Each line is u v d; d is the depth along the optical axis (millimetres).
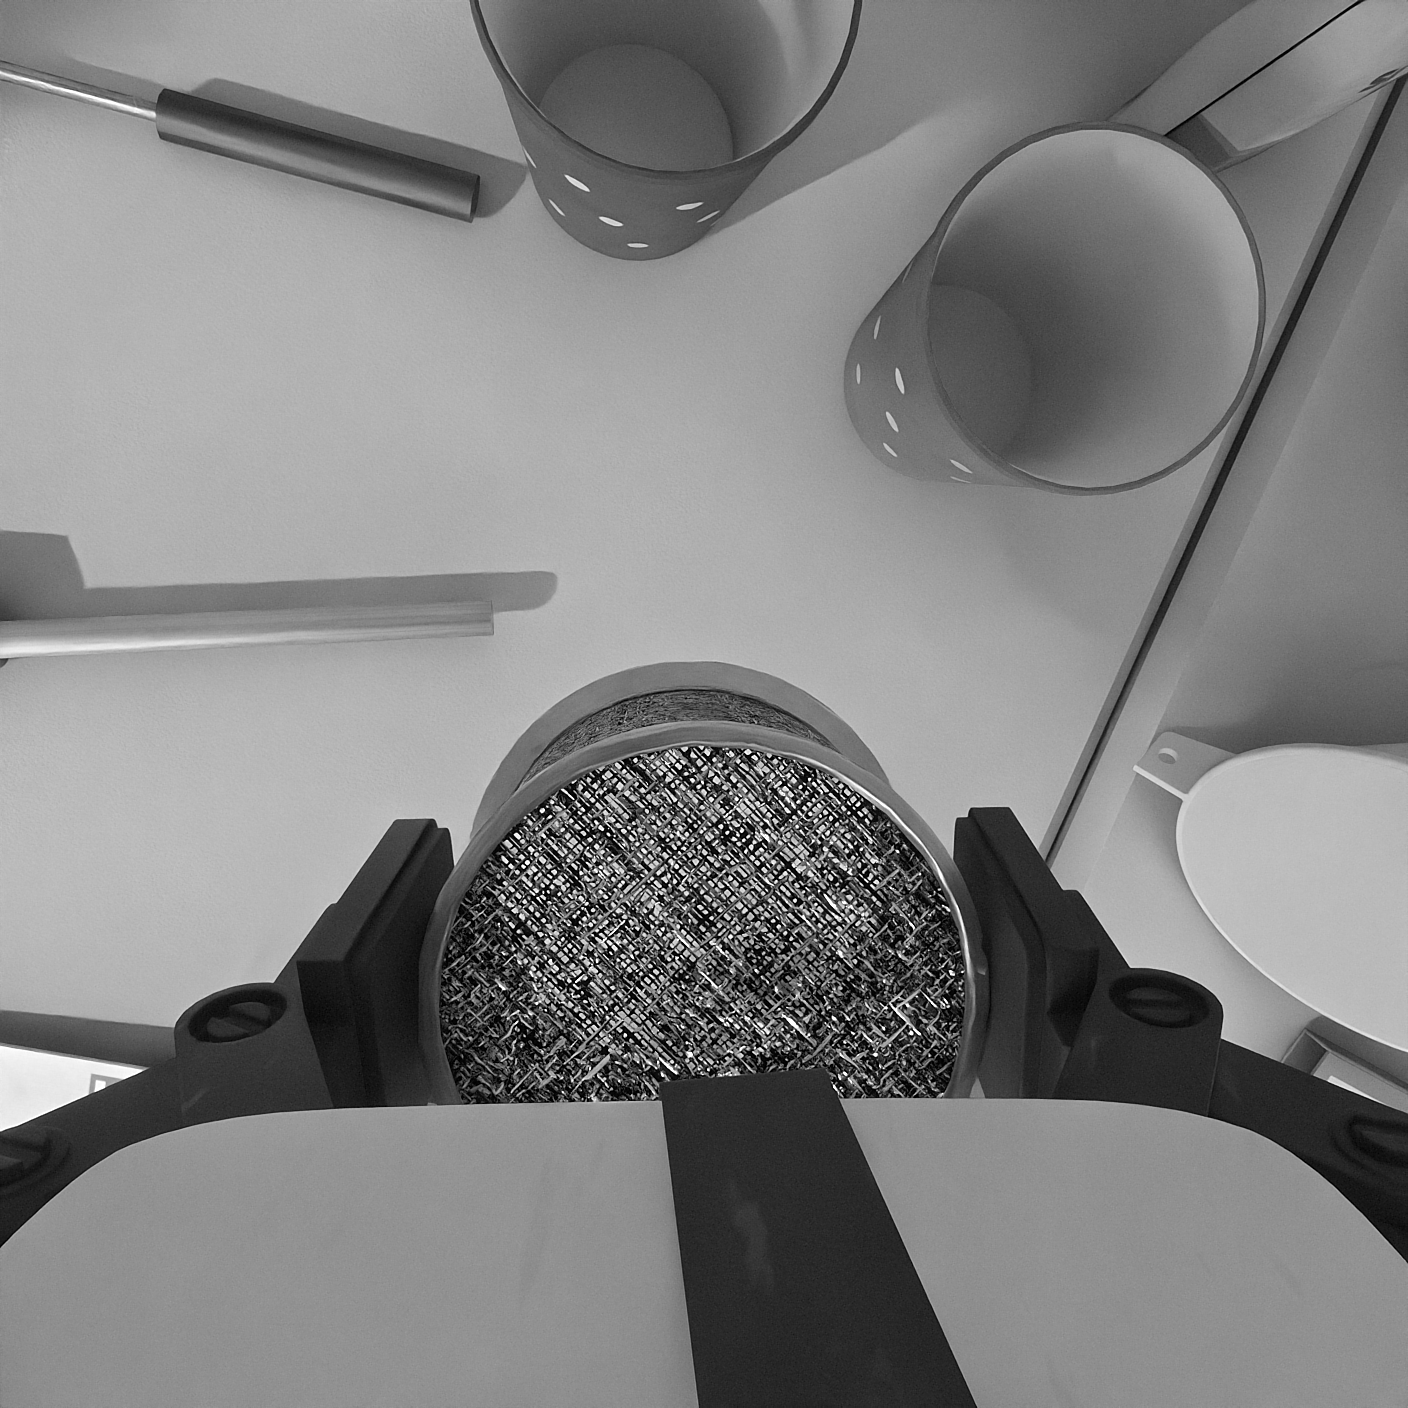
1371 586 325
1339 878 323
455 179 265
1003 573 309
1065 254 257
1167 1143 79
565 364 285
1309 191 307
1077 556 311
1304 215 308
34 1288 68
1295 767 300
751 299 290
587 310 284
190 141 259
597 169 203
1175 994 109
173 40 263
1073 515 310
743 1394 54
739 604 300
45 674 277
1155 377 245
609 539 293
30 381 268
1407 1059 348
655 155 278
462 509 286
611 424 289
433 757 294
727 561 298
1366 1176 92
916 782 313
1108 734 330
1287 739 328
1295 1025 341
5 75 253
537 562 291
